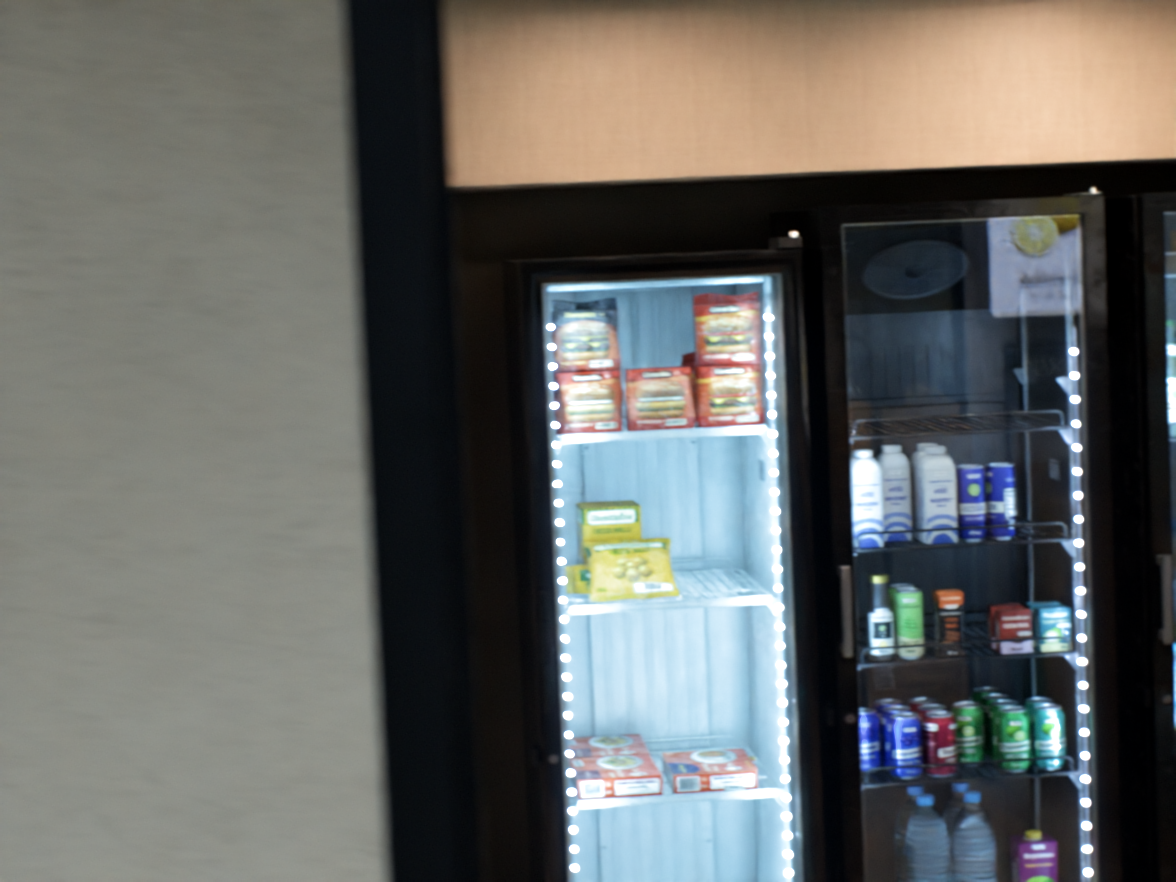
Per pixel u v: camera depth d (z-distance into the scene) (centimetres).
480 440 548.6
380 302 116.8
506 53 471.4
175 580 117.1
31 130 115.0
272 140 116.0
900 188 552.8
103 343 116.0
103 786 117.5
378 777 118.7
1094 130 482.5
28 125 115.0
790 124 477.1
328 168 116.3
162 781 117.8
